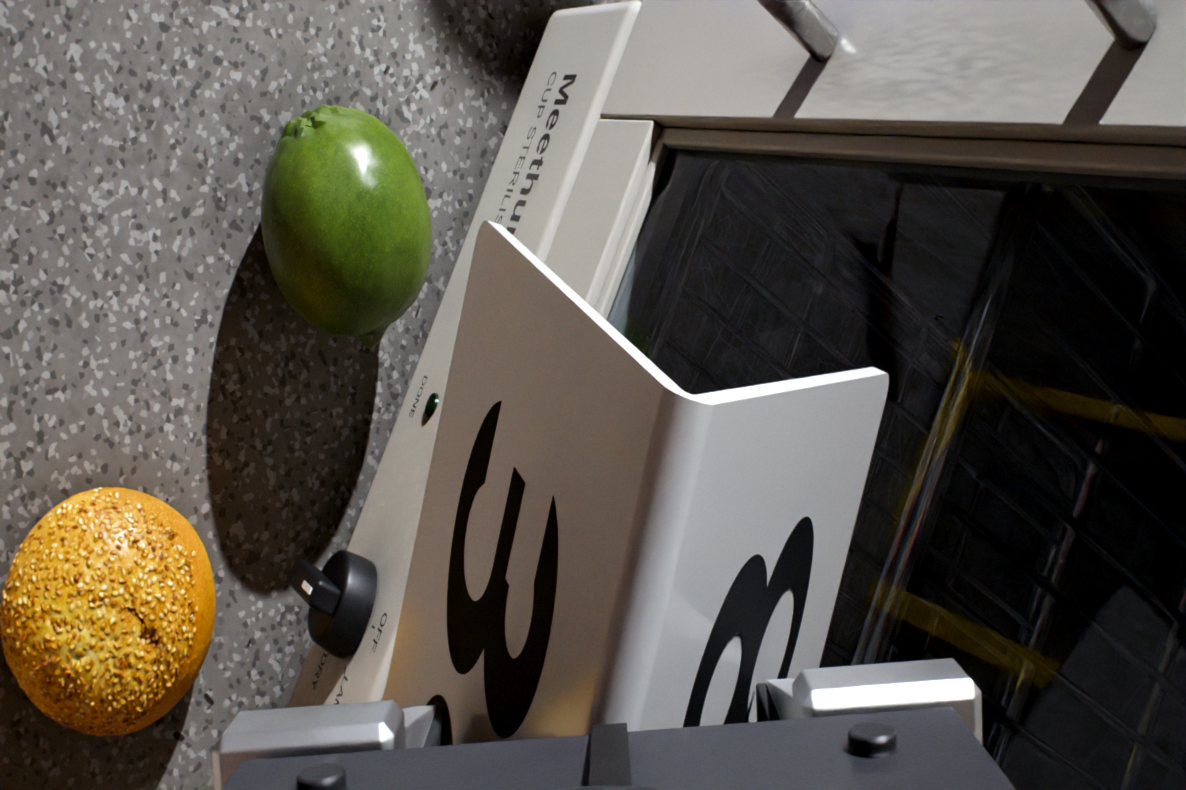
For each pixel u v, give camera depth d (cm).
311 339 53.3
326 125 48.2
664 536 17.5
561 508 20.1
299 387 53.2
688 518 17.7
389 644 47.6
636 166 45.2
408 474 51.0
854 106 36.5
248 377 52.1
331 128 48.1
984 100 32.4
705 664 20.0
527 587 20.9
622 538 17.9
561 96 51.7
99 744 50.7
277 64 51.3
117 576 46.9
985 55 33.0
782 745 16.4
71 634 46.3
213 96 50.2
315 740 17.9
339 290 48.0
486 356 24.6
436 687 24.5
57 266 48.0
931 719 16.9
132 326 49.6
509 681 21.0
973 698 18.0
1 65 46.3
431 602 25.6
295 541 53.9
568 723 18.7
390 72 53.7
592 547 18.8
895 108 35.1
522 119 53.9
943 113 33.5
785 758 16.0
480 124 56.1
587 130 49.2
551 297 21.9
